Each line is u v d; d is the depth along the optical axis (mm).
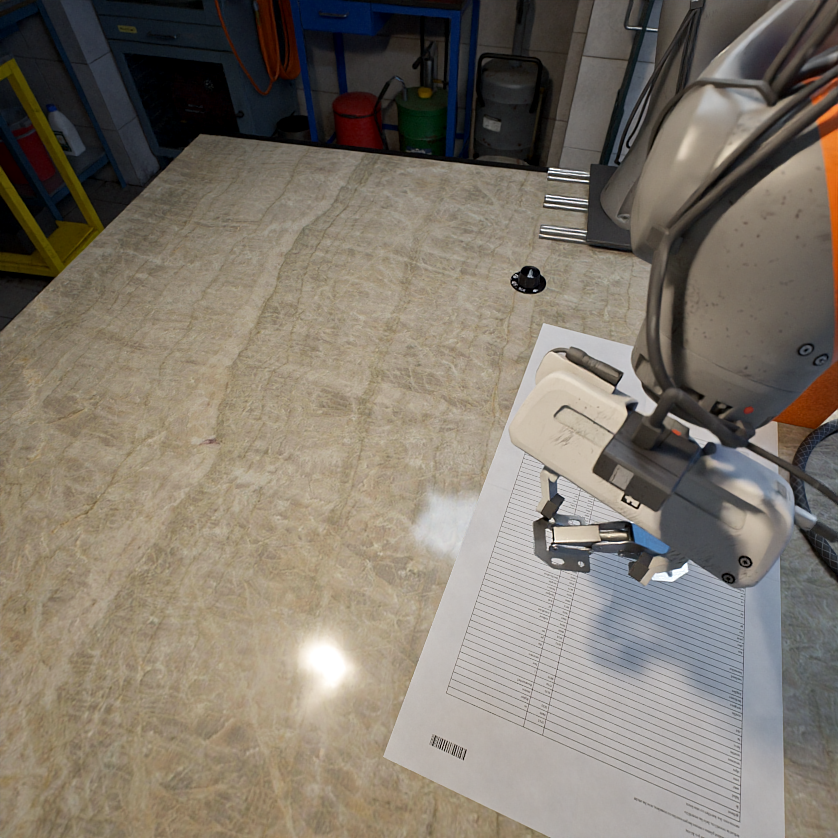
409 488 687
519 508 669
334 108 2617
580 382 389
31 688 544
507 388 791
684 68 787
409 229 1039
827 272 257
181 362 822
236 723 525
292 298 914
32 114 1983
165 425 748
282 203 1095
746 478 339
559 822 478
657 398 347
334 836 472
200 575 617
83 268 964
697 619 586
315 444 729
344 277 949
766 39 302
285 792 491
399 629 580
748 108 270
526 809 484
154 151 2832
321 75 2836
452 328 869
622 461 290
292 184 1140
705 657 563
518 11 2133
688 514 364
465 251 996
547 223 1052
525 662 559
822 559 629
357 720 527
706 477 342
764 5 714
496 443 730
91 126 2637
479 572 619
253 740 517
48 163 2490
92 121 2563
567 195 1114
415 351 837
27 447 725
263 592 605
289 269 962
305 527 653
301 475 699
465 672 553
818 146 245
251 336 857
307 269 963
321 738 518
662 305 327
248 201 1099
